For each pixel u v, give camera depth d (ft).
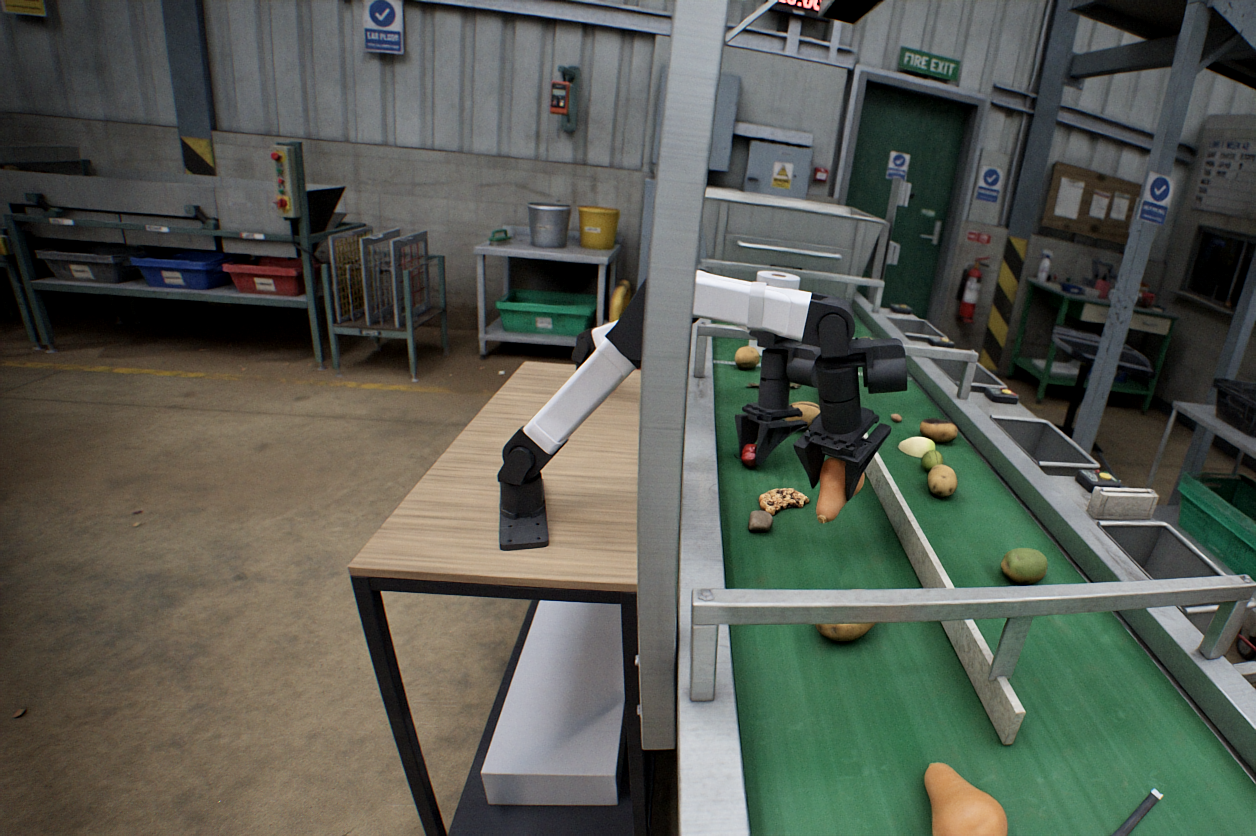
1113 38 14.684
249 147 10.702
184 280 8.991
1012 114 14.947
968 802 1.739
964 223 15.561
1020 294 16.759
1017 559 3.210
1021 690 2.532
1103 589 2.277
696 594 1.851
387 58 11.036
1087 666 2.736
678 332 1.711
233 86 10.384
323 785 3.854
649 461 1.843
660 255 1.613
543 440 2.785
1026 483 4.137
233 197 8.727
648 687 2.192
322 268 9.235
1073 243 16.518
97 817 3.190
